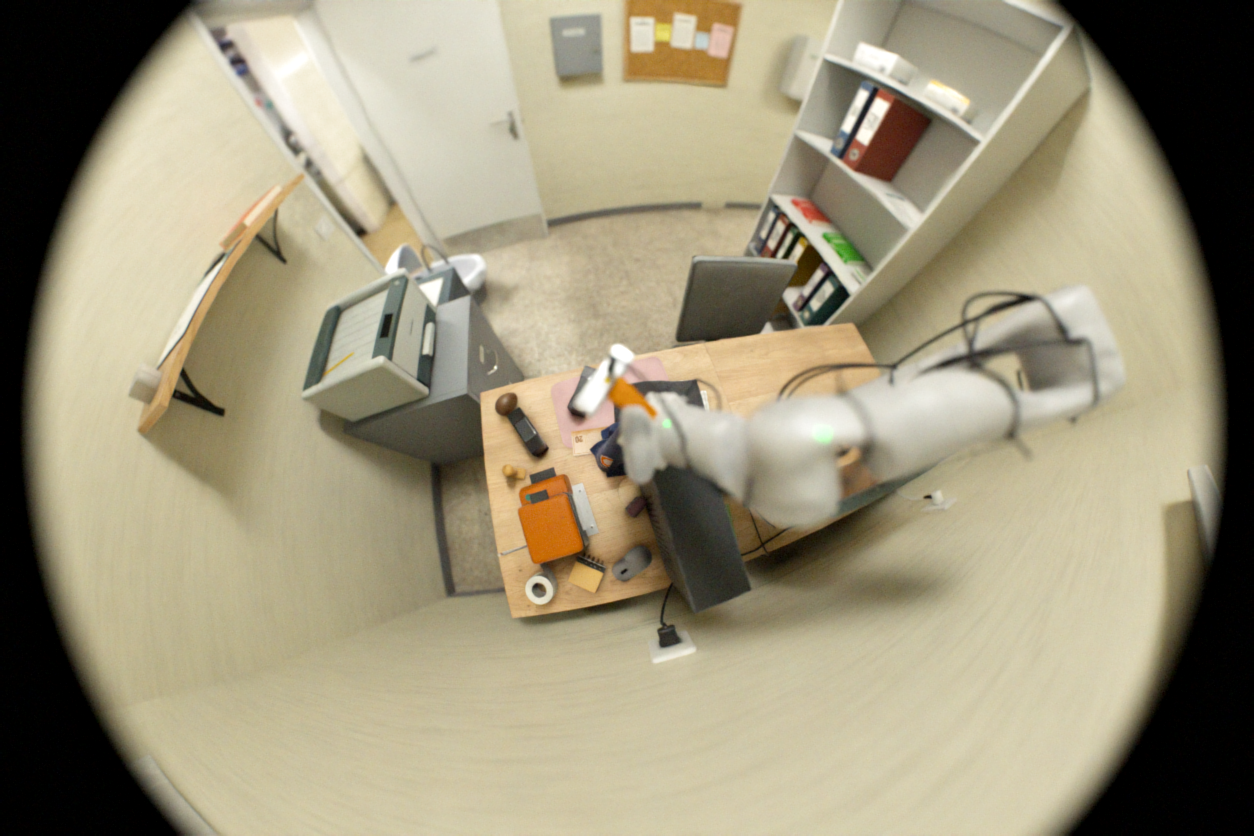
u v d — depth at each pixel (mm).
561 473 726
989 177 275
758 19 677
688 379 816
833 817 64
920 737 85
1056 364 76
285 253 506
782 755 142
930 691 119
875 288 830
